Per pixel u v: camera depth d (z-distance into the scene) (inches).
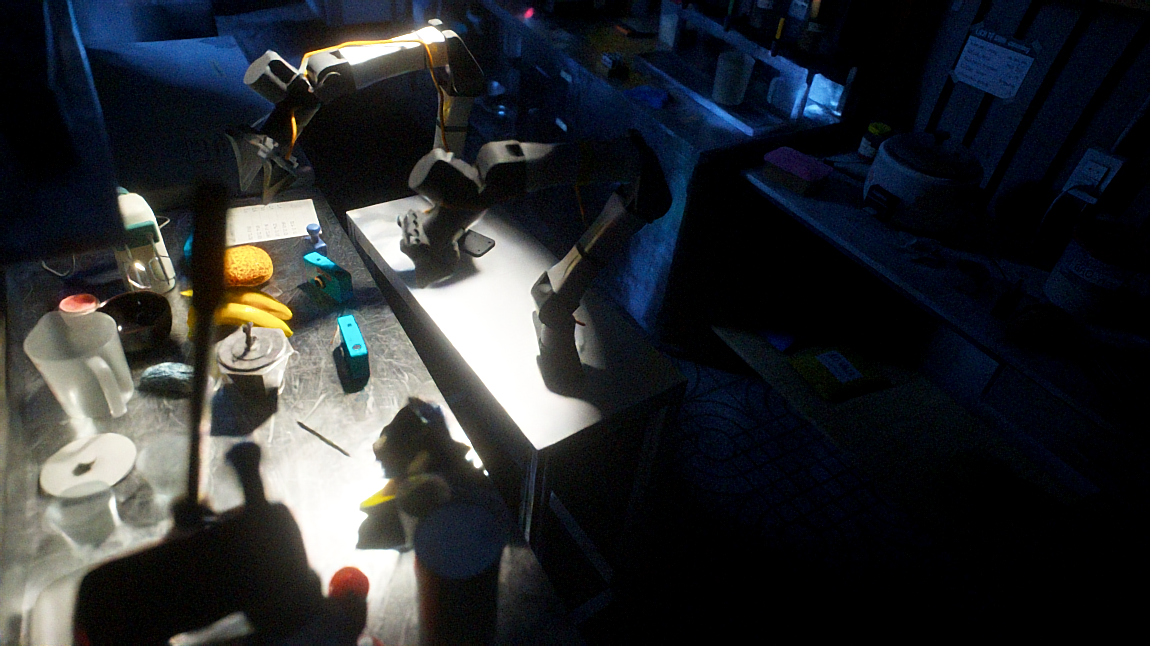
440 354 102.21
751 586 78.95
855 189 85.12
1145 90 69.46
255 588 23.28
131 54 89.47
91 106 31.96
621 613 73.18
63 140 29.50
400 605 38.57
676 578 78.80
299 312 55.75
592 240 48.00
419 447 45.53
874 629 76.51
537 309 50.14
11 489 39.44
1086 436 60.30
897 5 87.60
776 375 93.84
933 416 90.78
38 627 36.00
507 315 56.52
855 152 92.95
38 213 25.54
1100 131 73.68
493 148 43.05
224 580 22.39
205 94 83.04
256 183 71.08
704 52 106.86
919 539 85.83
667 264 96.78
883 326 101.36
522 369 51.98
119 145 72.48
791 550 82.94
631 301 107.23
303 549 23.86
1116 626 69.66
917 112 89.75
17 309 51.70
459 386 97.73
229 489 43.08
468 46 177.47
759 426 97.33
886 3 88.68
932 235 78.52
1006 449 87.61
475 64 53.82
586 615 68.89
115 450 43.97
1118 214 74.17
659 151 92.02
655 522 84.01
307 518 42.06
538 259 62.80
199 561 22.21
